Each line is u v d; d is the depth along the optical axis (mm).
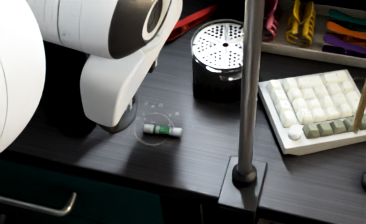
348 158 802
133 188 819
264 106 840
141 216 885
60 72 769
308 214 753
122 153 824
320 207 758
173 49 943
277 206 762
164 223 885
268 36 947
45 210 870
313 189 775
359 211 752
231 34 877
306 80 846
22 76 288
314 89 841
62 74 773
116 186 833
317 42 934
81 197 892
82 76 639
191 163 808
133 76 643
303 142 788
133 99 746
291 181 784
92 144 836
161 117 860
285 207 761
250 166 753
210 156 814
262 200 768
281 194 772
